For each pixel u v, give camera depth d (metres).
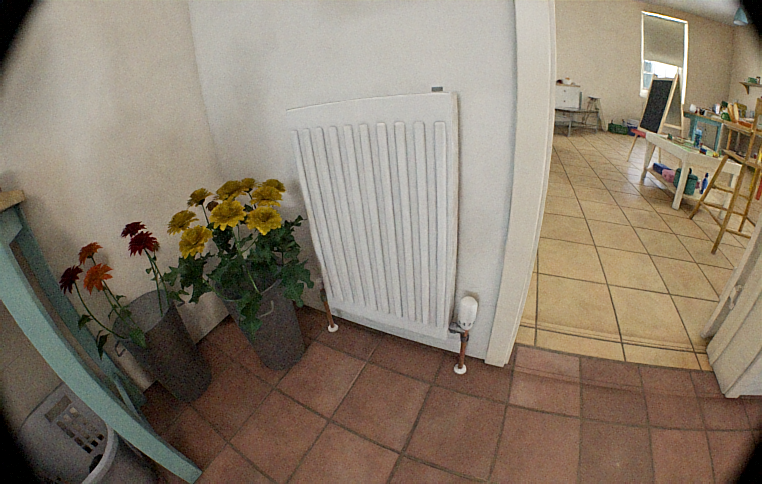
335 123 0.565
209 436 0.623
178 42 0.694
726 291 0.532
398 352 0.890
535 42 0.383
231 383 0.799
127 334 0.619
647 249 1.165
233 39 0.670
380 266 0.693
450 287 0.639
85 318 0.455
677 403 0.491
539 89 0.421
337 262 0.772
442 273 0.617
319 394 0.768
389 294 0.738
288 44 0.609
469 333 0.798
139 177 0.697
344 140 0.576
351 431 0.661
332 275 0.799
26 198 0.365
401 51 0.513
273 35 0.612
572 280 1.074
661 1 2.757
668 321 0.752
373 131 0.536
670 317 0.764
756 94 2.010
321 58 0.594
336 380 0.811
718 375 0.476
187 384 0.691
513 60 0.430
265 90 0.712
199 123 0.865
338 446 0.622
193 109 0.828
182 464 0.468
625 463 0.426
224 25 0.657
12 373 0.298
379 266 0.695
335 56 0.578
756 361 0.328
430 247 0.608
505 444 0.573
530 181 0.509
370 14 0.495
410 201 0.576
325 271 0.808
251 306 0.624
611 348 0.741
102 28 0.442
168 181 0.799
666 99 1.811
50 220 0.441
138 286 0.731
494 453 0.560
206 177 0.940
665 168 1.836
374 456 0.594
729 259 0.919
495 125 0.506
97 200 0.575
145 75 0.629
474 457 0.560
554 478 0.463
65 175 0.468
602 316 0.868
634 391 0.585
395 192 0.582
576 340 0.808
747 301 0.414
